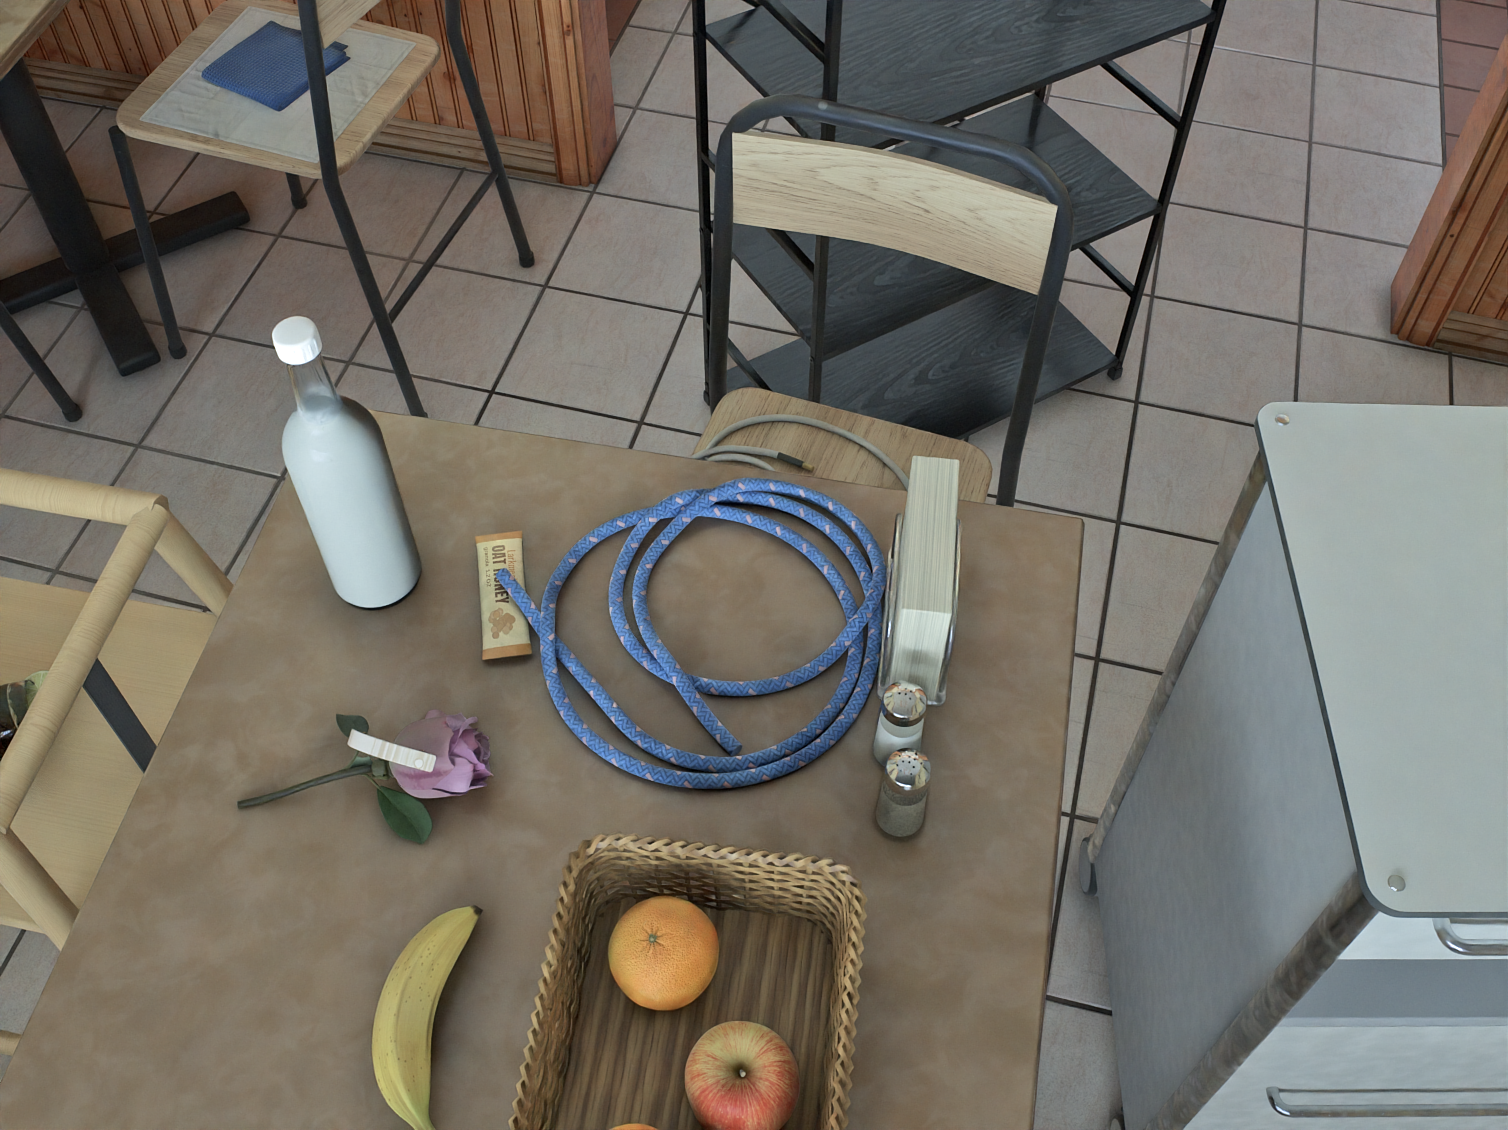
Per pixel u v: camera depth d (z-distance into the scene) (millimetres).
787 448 1699
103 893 1074
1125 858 1637
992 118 2199
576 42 2417
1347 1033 1188
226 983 1035
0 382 2371
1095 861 1785
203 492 2237
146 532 1306
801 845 1101
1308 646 1052
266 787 1127
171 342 2373
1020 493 2242
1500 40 2944
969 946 1055
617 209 2616
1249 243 2574
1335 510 1118
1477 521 1113
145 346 2369
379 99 2077
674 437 2305
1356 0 3018
